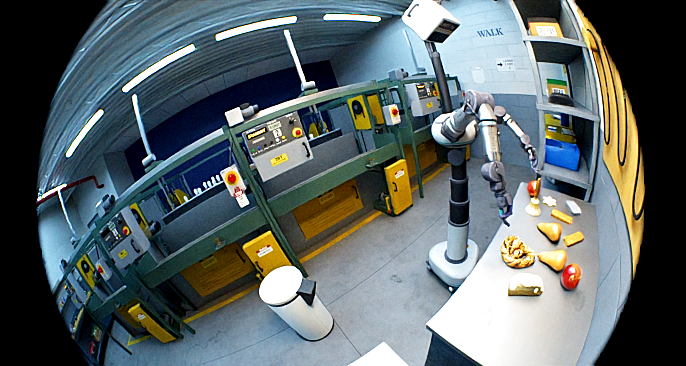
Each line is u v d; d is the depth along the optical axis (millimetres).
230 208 2121
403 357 881
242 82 4171
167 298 1411
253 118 1389
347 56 4440
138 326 1133
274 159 1263
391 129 2385
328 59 5088
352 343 1089
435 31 534
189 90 2784
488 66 1870
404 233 1989
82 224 1357
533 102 1518
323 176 1707
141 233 912
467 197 939
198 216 1922
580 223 310
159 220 1810
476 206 1905
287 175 2399
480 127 436
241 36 1986
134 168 3062
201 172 4261
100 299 704
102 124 1106
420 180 2343
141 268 1041
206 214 1973
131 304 1106
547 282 281
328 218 2334
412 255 1676
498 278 405
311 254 2161
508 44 1329
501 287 375
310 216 2201
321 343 1141
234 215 2165
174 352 1009
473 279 450
